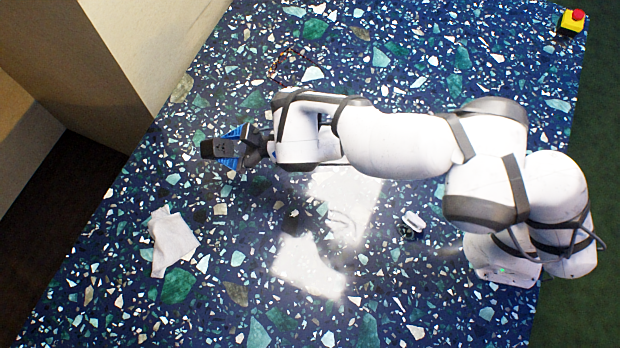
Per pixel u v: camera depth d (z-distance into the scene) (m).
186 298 1.074
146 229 1.144
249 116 1.286
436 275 1.104
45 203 1.936
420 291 1.087
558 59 1.388
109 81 1.218
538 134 1.274
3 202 1.875
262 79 1.340
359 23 1.435
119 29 1.024
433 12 1.460
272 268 1.107
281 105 0.832
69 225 1.897
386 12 1.457
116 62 1.070
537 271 1.053
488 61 1.380
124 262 1.107
